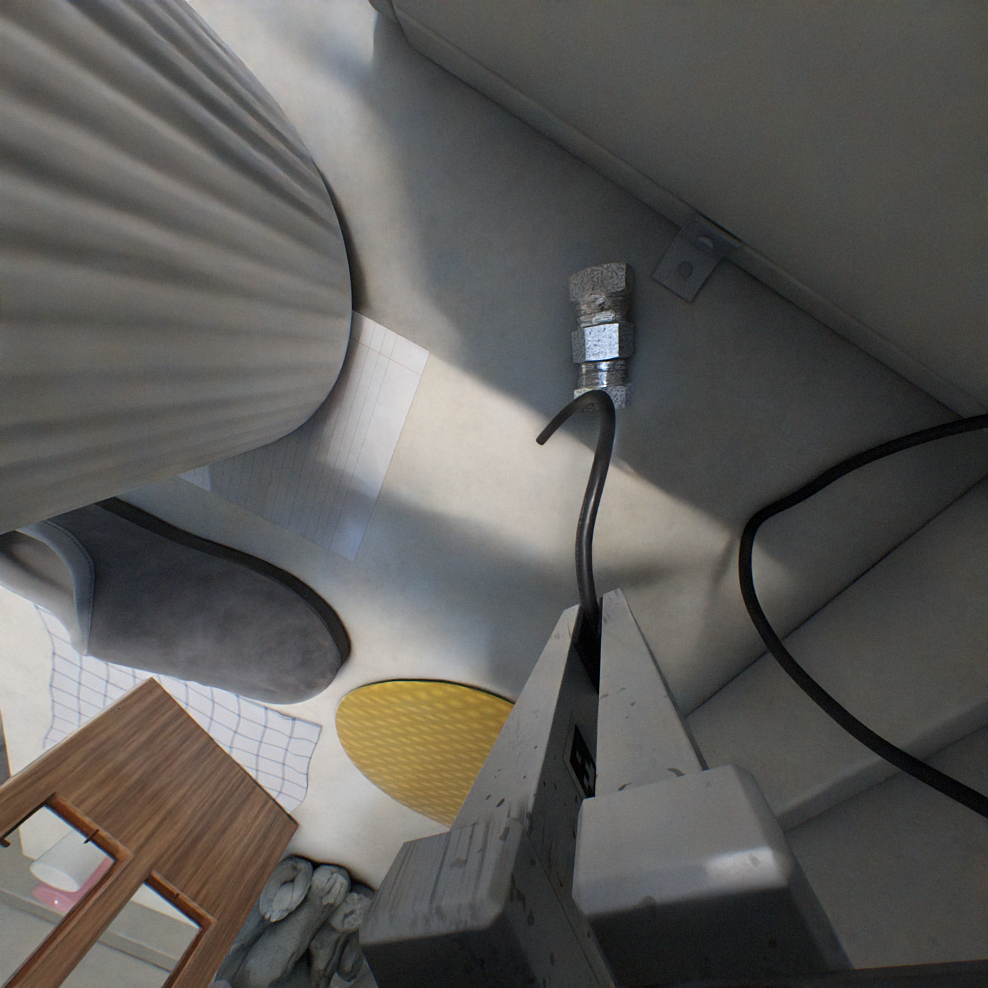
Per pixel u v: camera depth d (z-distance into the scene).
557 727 0.070
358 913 0.434
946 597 0.175
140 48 0.086
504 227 0.173
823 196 0.105
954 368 0.144
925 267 0.107
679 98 0.102
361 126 0.165
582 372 0.175
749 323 0.175
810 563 0.218
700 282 0.170
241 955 0.397
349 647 0.299
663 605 0.243
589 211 0.166
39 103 0.067
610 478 0.214
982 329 0.117
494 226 0.173
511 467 0.219
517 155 0.162
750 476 0.203
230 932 0.336
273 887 0.415
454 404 0.209
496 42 0.121
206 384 0.117
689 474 0.207
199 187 0.099
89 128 0.074
